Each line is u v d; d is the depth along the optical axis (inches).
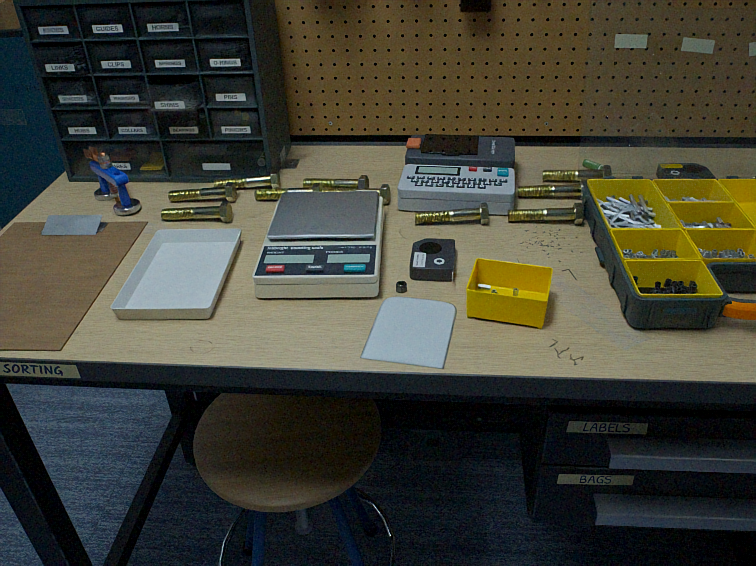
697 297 30.62
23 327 33.43
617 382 29.13
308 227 37.20
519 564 60.21
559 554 60.89
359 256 35.28
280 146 48.01
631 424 32.75
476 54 47.31
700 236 35.50
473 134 50.68
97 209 44.08
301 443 45.02
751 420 32.00
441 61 47.80
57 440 74.51
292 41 47.91
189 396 65.94
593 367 29.78
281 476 42.68
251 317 33.71
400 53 47.74
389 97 49.63
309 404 48.04
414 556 61.27
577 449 34.09
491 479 68.22
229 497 41.69
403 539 62.79
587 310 33.25
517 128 50.11
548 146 50.10
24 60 87.36
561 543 61.82
